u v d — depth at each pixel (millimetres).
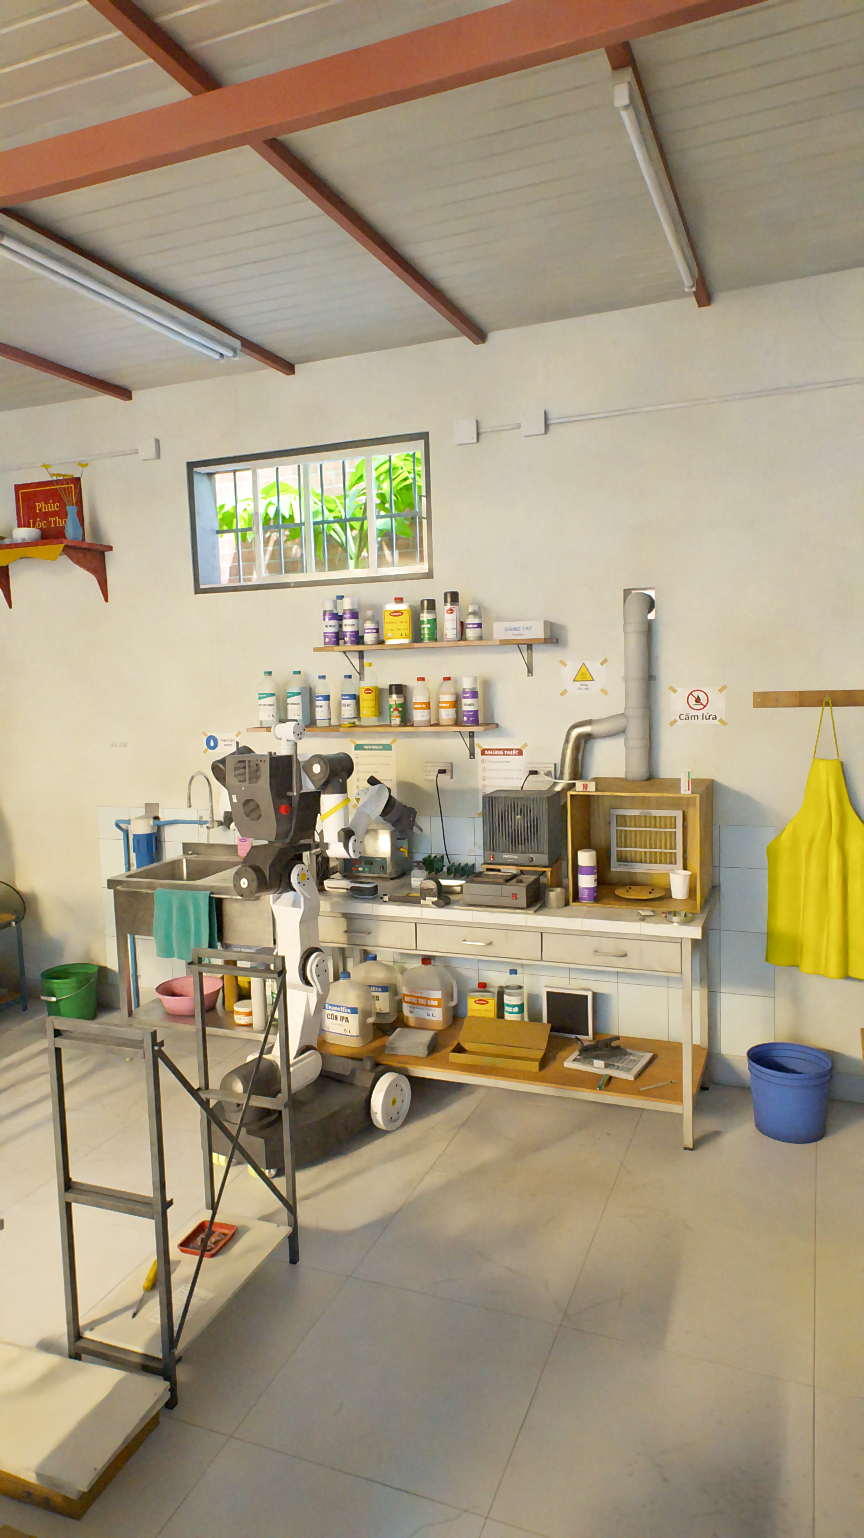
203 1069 2890
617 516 3829
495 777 4135
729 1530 1956
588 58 2182
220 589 4553
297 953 3511
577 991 3970
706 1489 2050
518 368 3911
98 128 2297
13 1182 3362
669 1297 2647
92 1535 1994
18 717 5081
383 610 4037
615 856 3824
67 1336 2412
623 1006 4037
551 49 1910
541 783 4064
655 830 3755
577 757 3902
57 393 4604
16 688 5064
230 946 4740
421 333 3932
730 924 3838
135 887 4213
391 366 4109
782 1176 3231
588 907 3572
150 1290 2564
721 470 3669
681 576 3764
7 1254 2950
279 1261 2860
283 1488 2084
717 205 2909
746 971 3835
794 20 2085
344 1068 3722
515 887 3543
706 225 3045
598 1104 3781
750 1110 3696
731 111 2415
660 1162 3339
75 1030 2297
